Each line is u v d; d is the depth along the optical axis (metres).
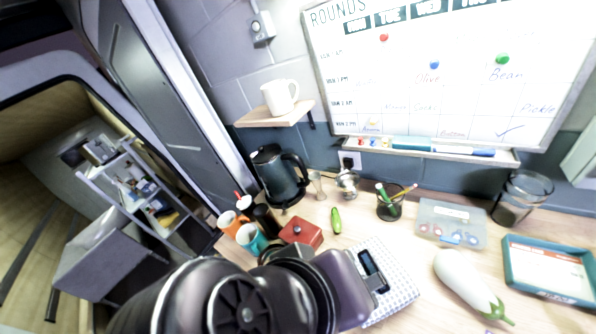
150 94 0.720
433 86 0.352
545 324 0.225
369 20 0.335
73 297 1.427
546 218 0.344
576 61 0.193
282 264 0.121
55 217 2.211
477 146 0.369
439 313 0.309
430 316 0.312
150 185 1.407
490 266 0.331
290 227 0.544
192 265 0.055
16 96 0.711
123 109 1.120
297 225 0.542
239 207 0.650
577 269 0.248
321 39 0.418
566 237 0.298
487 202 0.438
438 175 0.501
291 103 0.533
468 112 0.342
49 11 1.256
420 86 0.369
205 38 0.632
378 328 0.330
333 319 0.090
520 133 0.302
